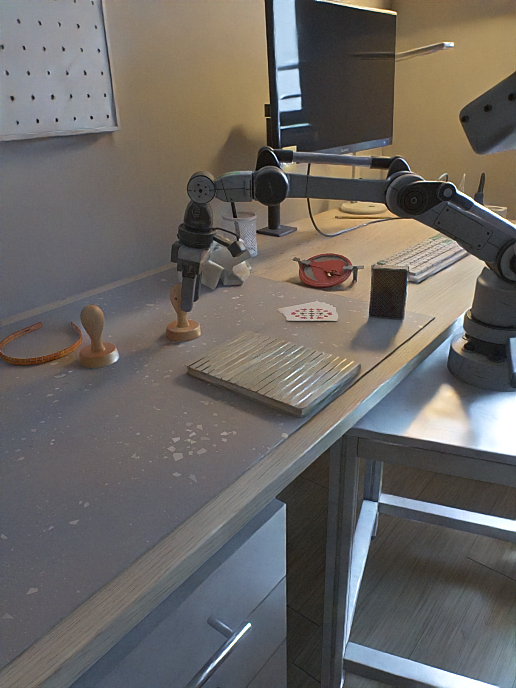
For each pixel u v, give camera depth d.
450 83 1.795
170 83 1.186
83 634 0.409
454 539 1.434
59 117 0.980
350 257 1.284
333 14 1.181
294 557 1.392
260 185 0.760
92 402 0.707
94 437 0.635
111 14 1.036
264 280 1.136
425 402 0.835
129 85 1.106
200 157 1.311
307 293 1.059
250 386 0.704
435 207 0.782
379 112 1.425
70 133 1.001
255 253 1.309
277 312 0.973
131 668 0.502
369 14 1.292
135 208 1.197
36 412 0.688
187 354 0.828
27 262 1.029
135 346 0.858
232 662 0.660
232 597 0.619
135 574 0.458
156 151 1.202
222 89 1.311
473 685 0.949
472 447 0.729
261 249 1.366
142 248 1.241
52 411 0.689
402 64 1.869
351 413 0.679
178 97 1.213
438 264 1.180
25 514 0.522
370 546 1.419
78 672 0.402
